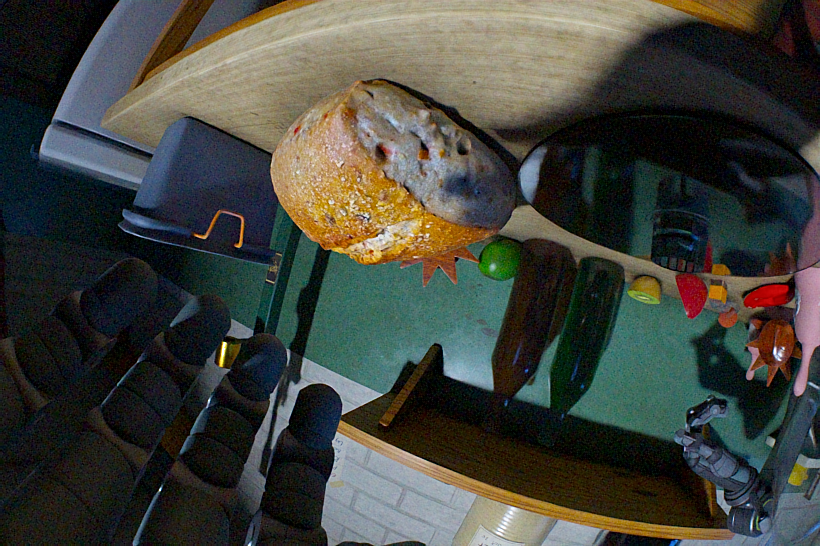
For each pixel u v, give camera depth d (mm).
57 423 950
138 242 1285
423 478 638
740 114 67
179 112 271
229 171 338
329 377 755
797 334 117
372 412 551
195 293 1009
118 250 1258
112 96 360
